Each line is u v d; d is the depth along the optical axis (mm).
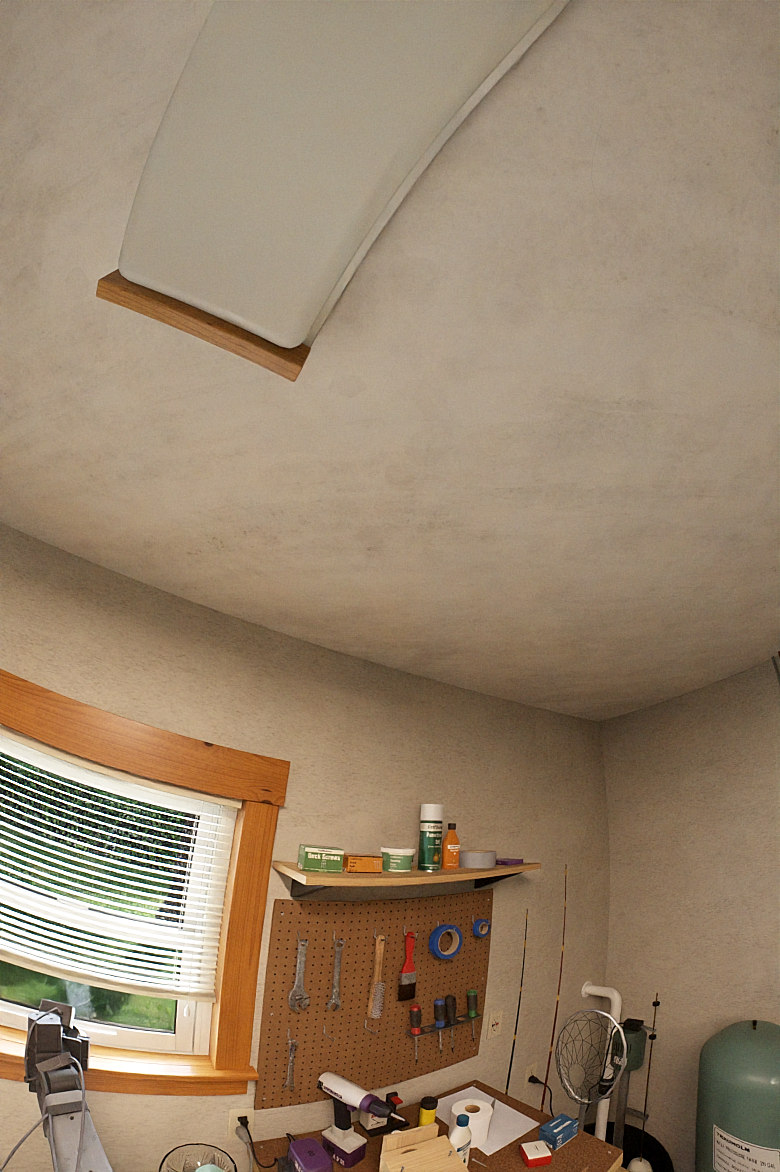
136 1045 423
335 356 479
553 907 1156
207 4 118
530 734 1536
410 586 909
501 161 262
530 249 337
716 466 523
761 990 495
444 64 150
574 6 103
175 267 311
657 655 1142
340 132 209
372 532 766
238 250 301
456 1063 639
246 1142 299
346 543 800
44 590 846
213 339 380
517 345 438
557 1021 857
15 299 371
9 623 758
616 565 775
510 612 969
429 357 469
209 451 625
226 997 573
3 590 778
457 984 823
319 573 897
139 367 493
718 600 847
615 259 321
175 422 577
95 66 146
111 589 955
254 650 1107
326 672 1197
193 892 772
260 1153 284
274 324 368
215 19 111
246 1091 417
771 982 487
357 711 1187
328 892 861
